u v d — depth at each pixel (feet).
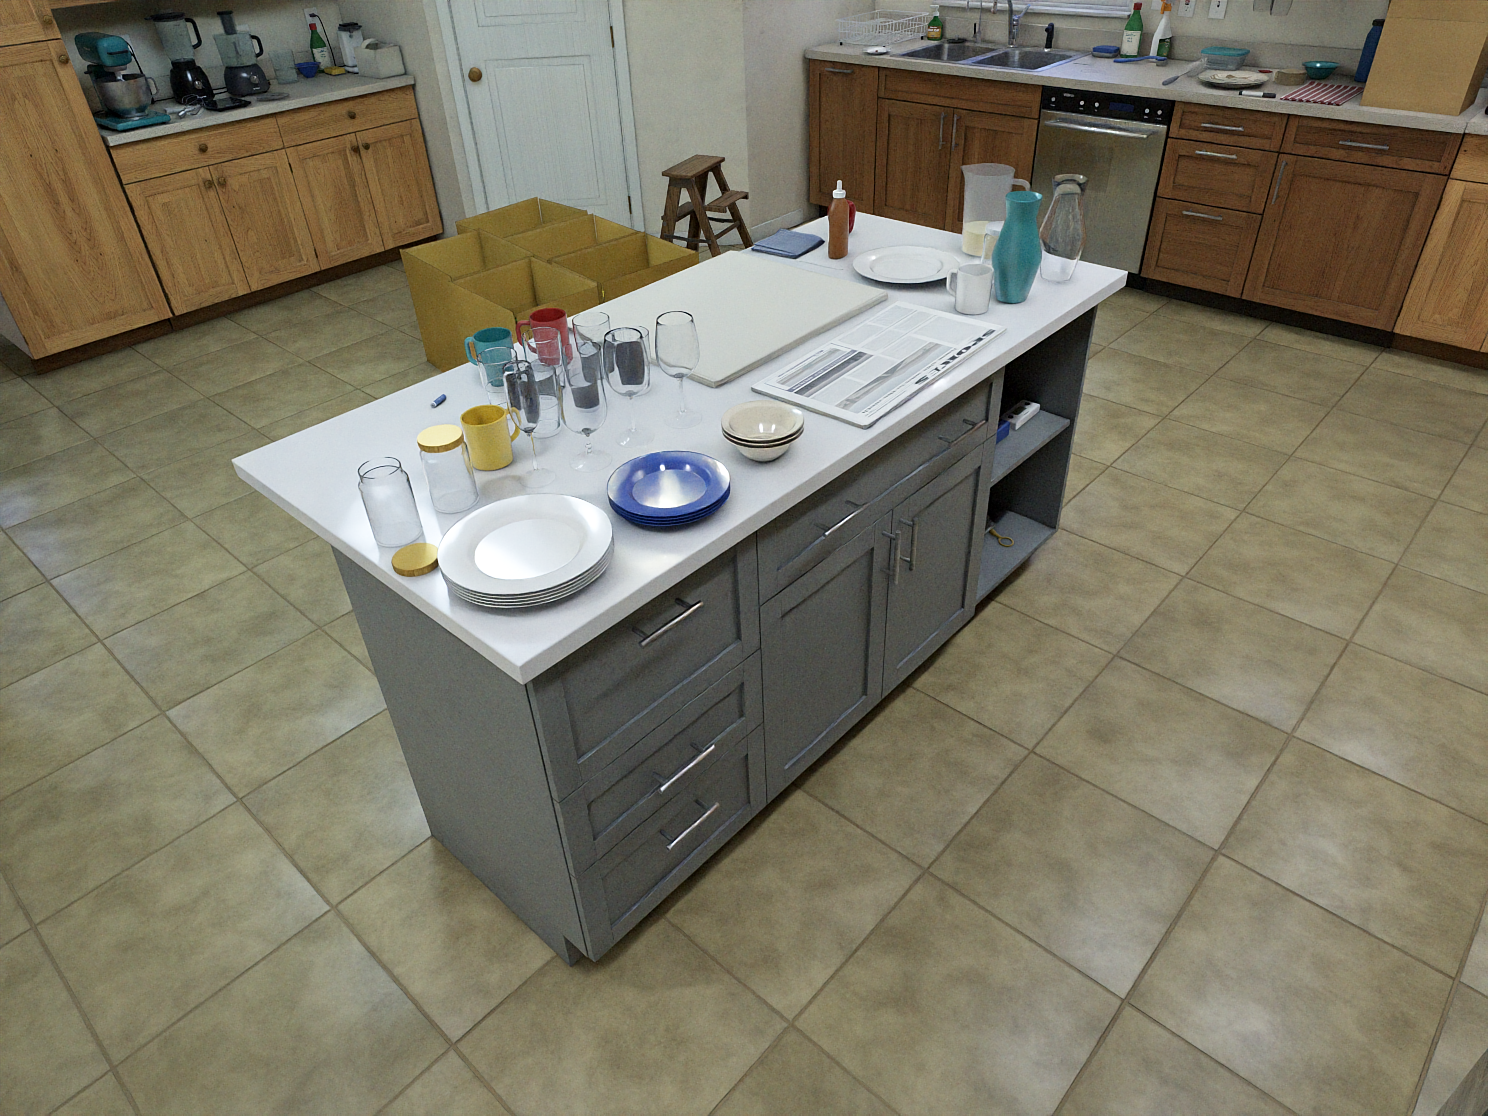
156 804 7.814
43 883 7.246
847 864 7.102
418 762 6.786
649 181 17.375
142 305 14.994
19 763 8.234
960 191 16.531
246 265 15.881
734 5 15.843
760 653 6.236
